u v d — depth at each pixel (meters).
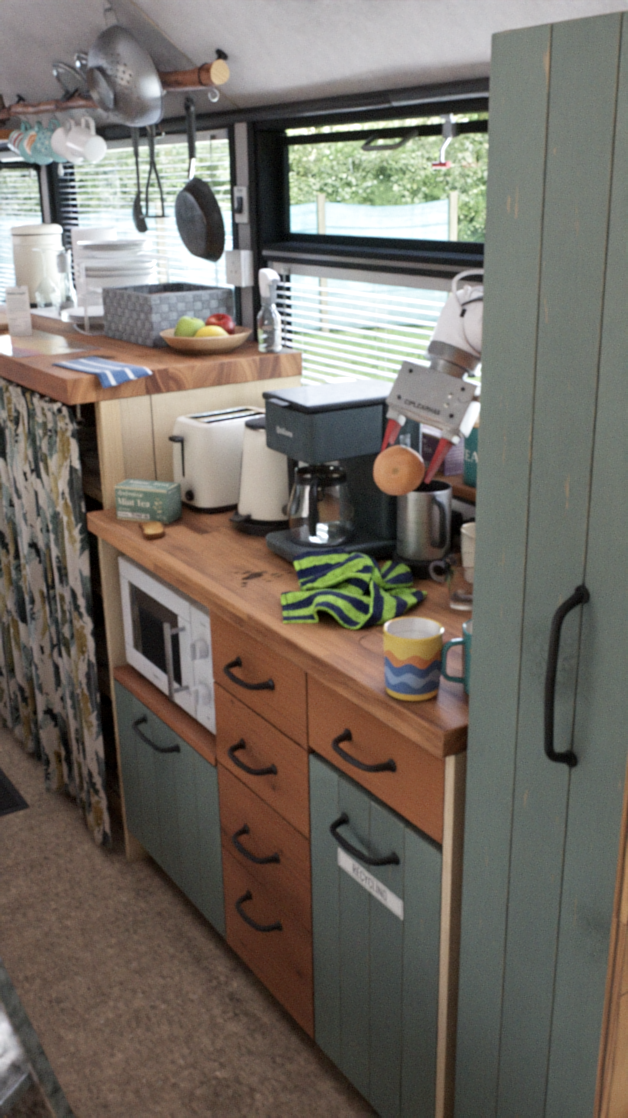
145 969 2.294
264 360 2.518
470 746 1.383
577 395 1.111
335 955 1.816
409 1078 1.686
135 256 2.987
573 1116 1.352
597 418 1.094
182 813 2.283
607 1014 1.013
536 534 1.203
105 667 2.786
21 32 2.923
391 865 1.605
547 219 1.098
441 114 2.038
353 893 1.721
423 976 1.590
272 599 1.848
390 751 1.546
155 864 2.649
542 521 1.191
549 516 1.180
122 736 2.509
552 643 1.153
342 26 1.999
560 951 1.310
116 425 2.360
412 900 1.575
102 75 2.429
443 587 1.886
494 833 1.376
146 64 2.410
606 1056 1.026
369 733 1.585
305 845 1.830
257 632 1.776
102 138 3.291
